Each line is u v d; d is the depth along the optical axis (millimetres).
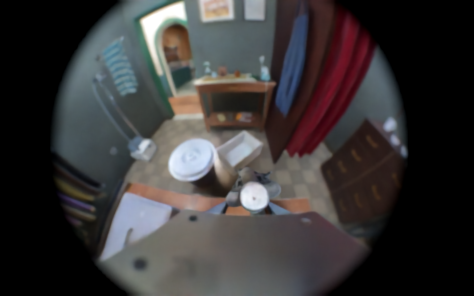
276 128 1183
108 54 555
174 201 244
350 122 898
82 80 459
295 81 624
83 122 584
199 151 871
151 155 1394
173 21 1543
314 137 785
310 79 514
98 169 783
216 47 1127
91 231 466
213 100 1791
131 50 992
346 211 588
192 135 1752
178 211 186
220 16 809
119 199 849
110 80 834
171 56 3820
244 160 1156
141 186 271
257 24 858
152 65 1360
